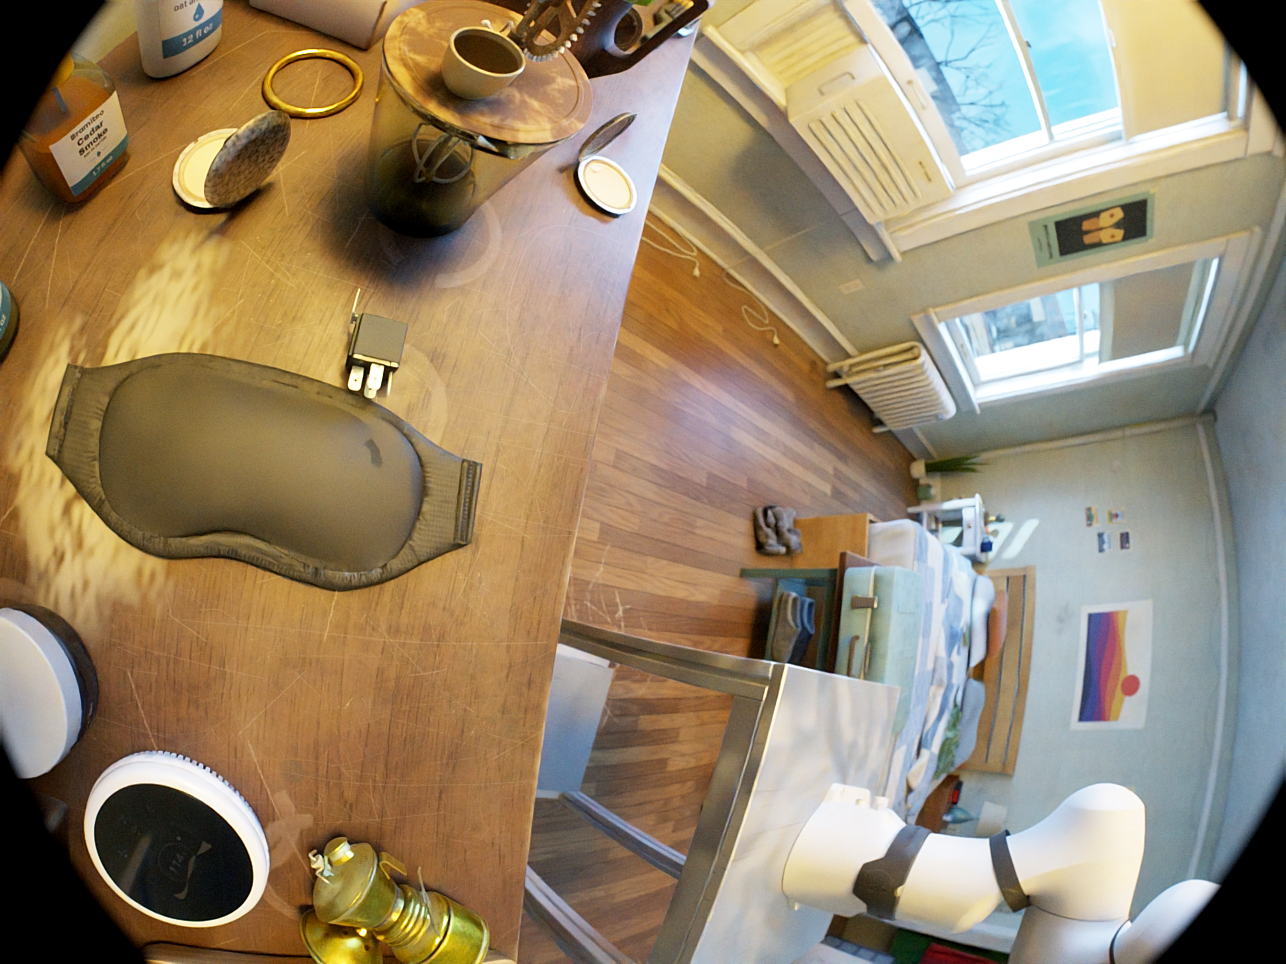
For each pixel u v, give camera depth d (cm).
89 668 8.1
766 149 132.7
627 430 145.7
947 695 179.6
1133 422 210.3
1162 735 131.8
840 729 46.0
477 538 24.5
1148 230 92.3
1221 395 139.5
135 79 8.9
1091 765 164.1
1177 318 122.1
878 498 279.3
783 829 37.0
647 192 38.1
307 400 18.2
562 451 29.1
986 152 121.5
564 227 31.3
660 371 159.0
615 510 138.5
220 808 10.1
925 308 189.4
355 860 13.0
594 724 94.0
